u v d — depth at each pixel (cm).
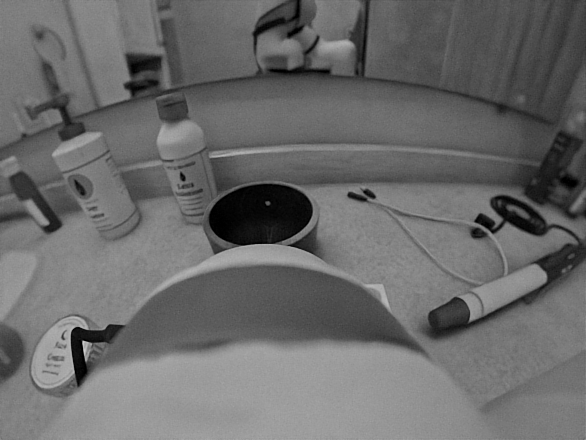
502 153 31.9
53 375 8.0
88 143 17.8
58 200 30.2
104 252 23.4
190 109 25.8
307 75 24.2
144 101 23.9
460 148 31.5
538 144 29.9
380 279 19.8
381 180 33.8
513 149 31.1
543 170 26.5
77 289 18.6
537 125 27.0
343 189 33.1
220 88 24.4
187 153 20.9
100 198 21.2
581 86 20.0
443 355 13.3
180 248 23.9
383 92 25.7
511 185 35.3
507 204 29.3
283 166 31.3
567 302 13.9
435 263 20.7
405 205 29.5
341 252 22.8
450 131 29.4
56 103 14.4
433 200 30.5
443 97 25.7
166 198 32.8
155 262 22.2
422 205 29.4
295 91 25.6
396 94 25.8
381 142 31.0
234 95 25.3
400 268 20.6
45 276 19.7
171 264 21.9
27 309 15.6
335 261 21.9
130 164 29.9
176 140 19.6
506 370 11.1
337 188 33.3
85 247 24.1
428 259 21.3
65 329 10.6
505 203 29.0
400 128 29.4
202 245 24.2
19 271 18.8
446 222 26.1
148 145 28.3
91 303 17.4
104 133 25.7
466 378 11.5
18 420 7.6
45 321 14.9
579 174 28.5
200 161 22.6
